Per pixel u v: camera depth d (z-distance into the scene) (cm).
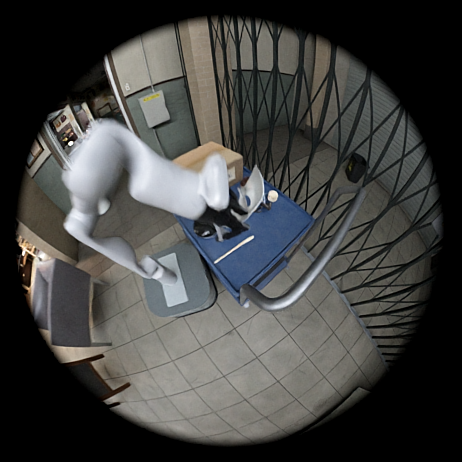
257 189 36.7
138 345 88.0
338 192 41.6
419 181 82.8
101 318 97.5
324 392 53.5
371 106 23.4
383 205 144.7
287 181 170.6
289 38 85.7
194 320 101.8
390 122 84.9
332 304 97.0
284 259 106.3
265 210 68.5
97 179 10.4
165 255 99.4
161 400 59.0
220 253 59.3
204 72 74.0
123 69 63.5
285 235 61.3
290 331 91.6
